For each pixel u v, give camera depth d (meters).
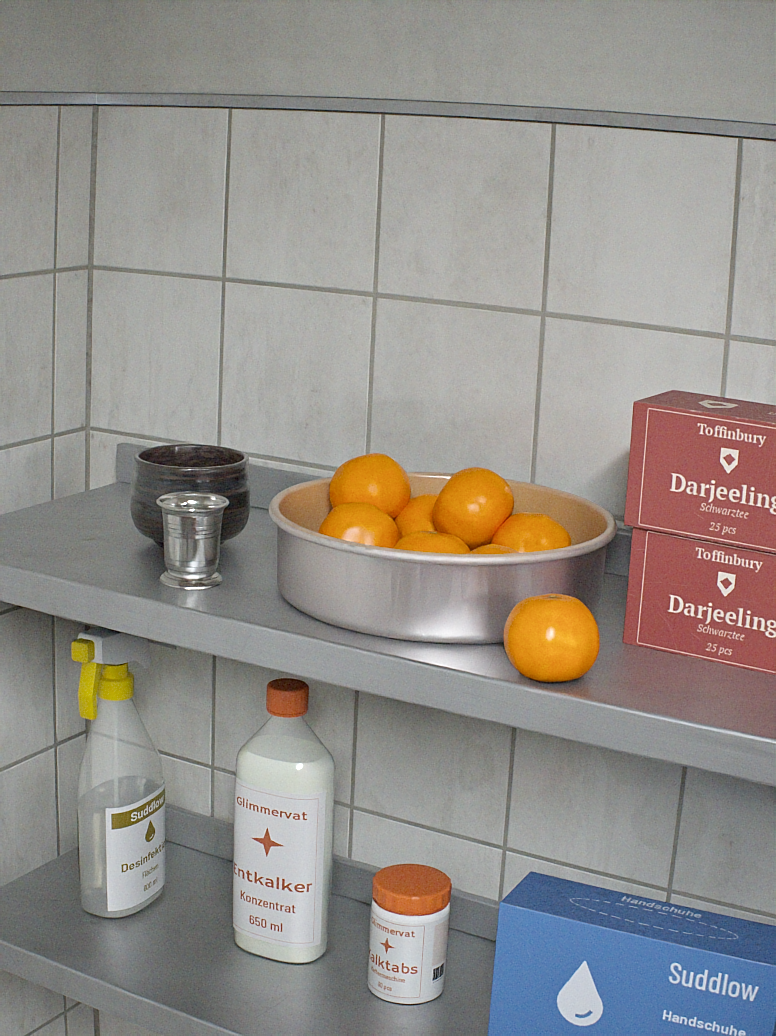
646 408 1.049
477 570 1.061
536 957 1.188
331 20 1.310
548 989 1.189
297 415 1.397
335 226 1.344
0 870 1.499
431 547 1.127
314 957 1.328
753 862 1.262
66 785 1.571
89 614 1.175
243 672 1.478
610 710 0.982
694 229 1.192
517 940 1.193
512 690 1.013
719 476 1.031
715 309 1.196
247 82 1.361
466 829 1.391
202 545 1.169
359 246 1.336
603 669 1.042
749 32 1.140
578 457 1.275
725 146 1.167
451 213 1.289
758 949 1.127
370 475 1.208
